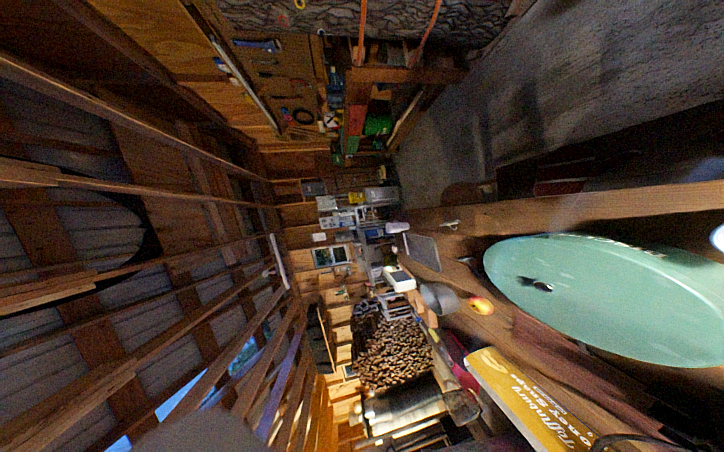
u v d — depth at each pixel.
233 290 1.323
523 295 0.241
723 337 0.112
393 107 1.511
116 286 1.218
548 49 0.627
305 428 1.908
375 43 1.150
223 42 0.983
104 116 0.814
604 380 0.226
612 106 0.519
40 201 0.941
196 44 1.028
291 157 2.588
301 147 2.521
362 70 0.856
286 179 2.531
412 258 0.807
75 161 1.142
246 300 1.970
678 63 0.413
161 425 0.770
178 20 0.902
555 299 0.202
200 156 1.364
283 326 2.006
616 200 0.185
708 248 0.143
